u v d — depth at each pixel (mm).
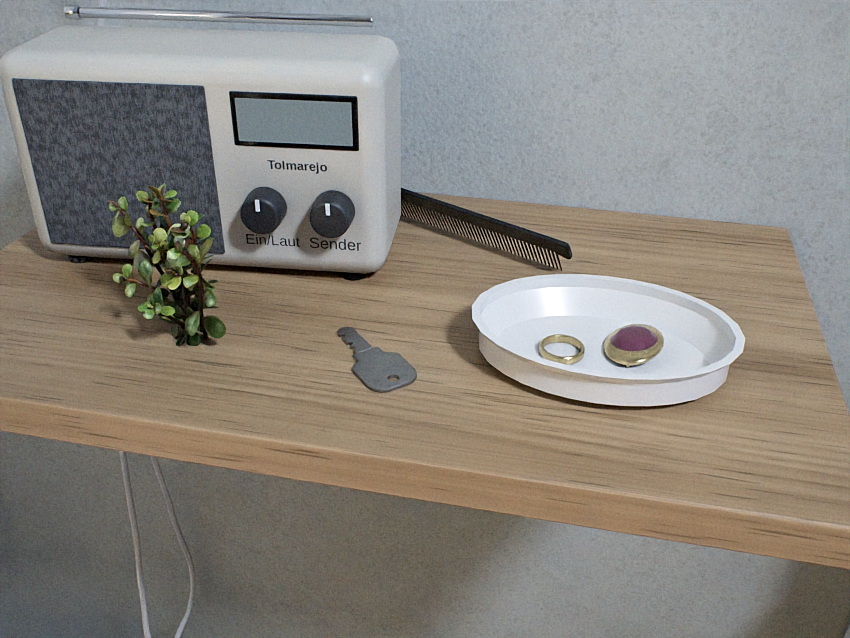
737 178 527
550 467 341
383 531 757
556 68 517
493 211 551
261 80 411
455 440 355
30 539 880
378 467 350
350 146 422
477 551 744
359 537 768
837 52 478
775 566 679
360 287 465
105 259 491
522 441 355
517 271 481
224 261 468
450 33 520
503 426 363
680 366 393
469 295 458
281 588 830
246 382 389
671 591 718
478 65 526
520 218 542
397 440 355
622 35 499
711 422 366
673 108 514
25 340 417
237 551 816
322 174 432
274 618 857
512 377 384
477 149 555
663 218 543
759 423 366
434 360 405
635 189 545
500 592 765
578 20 500
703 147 522
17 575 919
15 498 850
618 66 508
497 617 783
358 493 740
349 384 388
